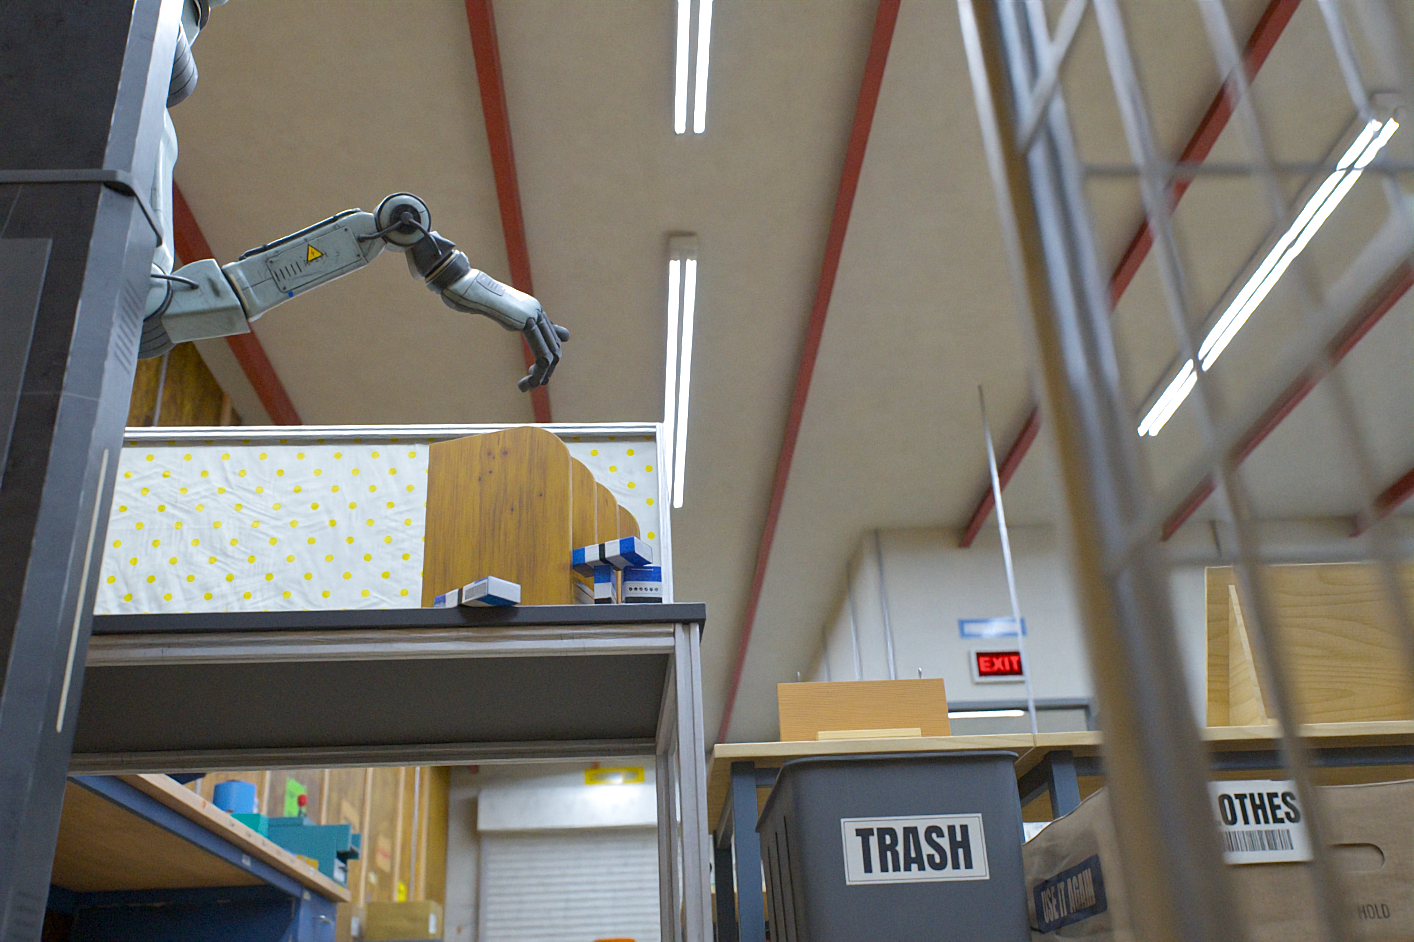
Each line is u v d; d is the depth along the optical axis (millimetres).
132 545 2318
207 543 2328
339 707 1930
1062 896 1653
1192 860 464
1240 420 367
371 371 5781
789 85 4215
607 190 4674
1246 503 372
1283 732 493
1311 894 1440
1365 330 5554
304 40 3948
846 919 1478
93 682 1764
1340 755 2203
